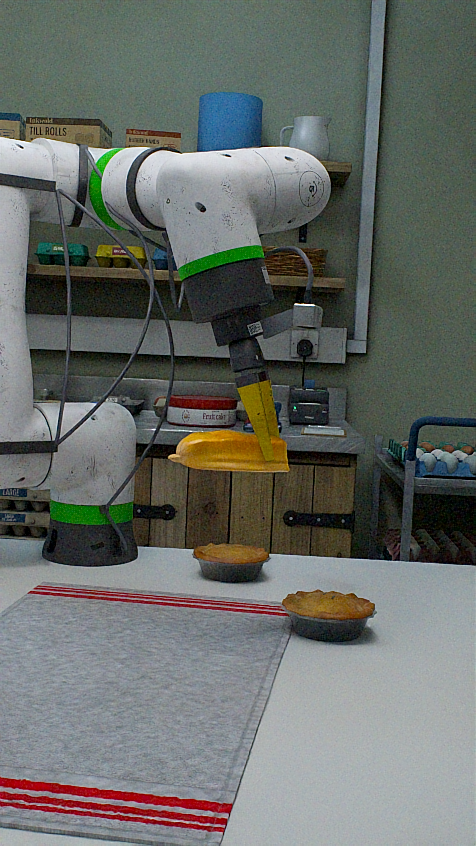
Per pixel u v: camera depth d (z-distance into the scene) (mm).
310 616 1167
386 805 764
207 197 1081
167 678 1014
